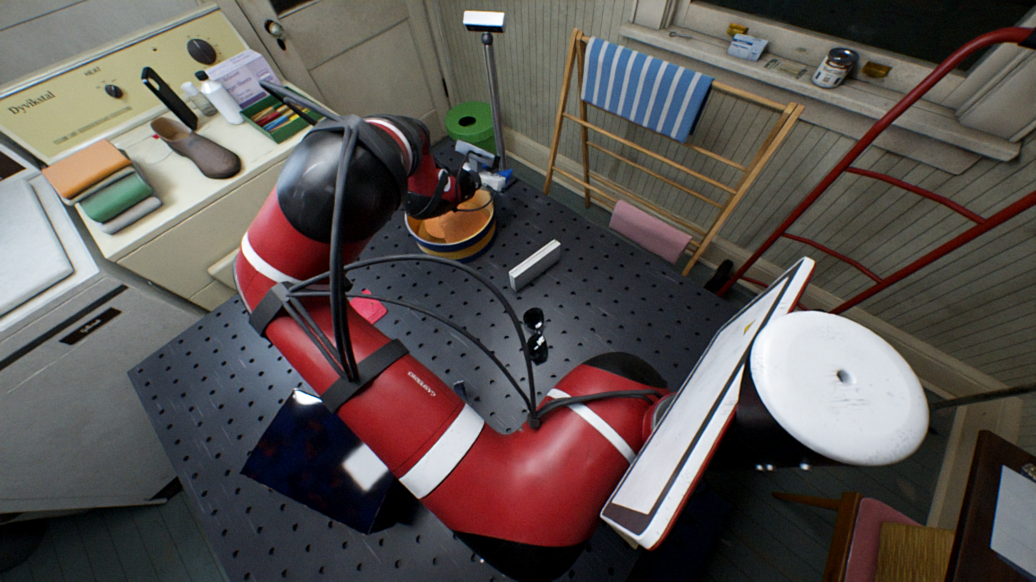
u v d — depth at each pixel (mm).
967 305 1149
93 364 891
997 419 1224
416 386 369
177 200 899
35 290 756
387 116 483
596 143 1746
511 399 781
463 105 2019
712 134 1328
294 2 2388
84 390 908
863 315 1408
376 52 1741
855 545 852
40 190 951
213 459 750
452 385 804
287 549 661
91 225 870
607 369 425
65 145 1000
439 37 1922
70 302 791
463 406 393
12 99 913
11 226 848
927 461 1288
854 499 921
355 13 1567
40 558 1284
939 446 1310
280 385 826
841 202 1192
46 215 898
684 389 363
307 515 688
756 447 209
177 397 825
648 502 222
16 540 1243
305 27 1457
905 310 1295
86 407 934
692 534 1217
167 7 1144
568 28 1424
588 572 620
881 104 930
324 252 346
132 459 1120
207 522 691
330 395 349
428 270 971
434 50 1964
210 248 975
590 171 1901
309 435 622
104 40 1084
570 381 429
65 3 996
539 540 338
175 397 825
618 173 1785
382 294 939
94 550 1288
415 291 938
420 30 1838
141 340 946
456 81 2159
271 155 971
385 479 580
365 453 602
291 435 624
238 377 842
